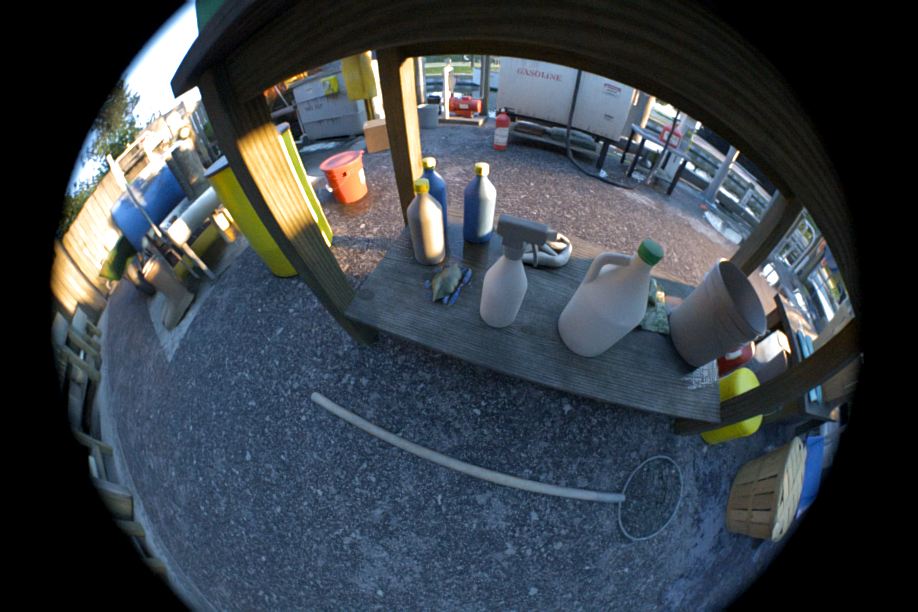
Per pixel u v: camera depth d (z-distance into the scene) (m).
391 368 0.706
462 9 0.070
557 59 0.294
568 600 0.270
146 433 0.378
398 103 0.471
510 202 1.188
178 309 0.762
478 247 0.679
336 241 1.034
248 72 0.107
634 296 0.330
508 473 0.537
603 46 0.065
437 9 0.071
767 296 0.870
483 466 0.550
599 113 1.168
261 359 0.701
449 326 0.541
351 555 0.378
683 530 0.315
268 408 0.605
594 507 0.453
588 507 0.456
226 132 0.161
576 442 0.571
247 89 0.127
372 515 0.461
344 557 0.370
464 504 0.491
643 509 0.414
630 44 0.055
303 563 0.326
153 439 0.383
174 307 0.732
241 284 0.906
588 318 0.404
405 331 0.534
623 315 0.349
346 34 0.089
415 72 1.841
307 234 0.376
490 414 0.631
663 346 0.496
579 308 0.425
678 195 1.511
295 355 0.718
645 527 0.374
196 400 0.567
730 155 1.039
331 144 1.945
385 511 0.471
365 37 0.093
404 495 0.502
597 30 0.058
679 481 0.434
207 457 0.452
